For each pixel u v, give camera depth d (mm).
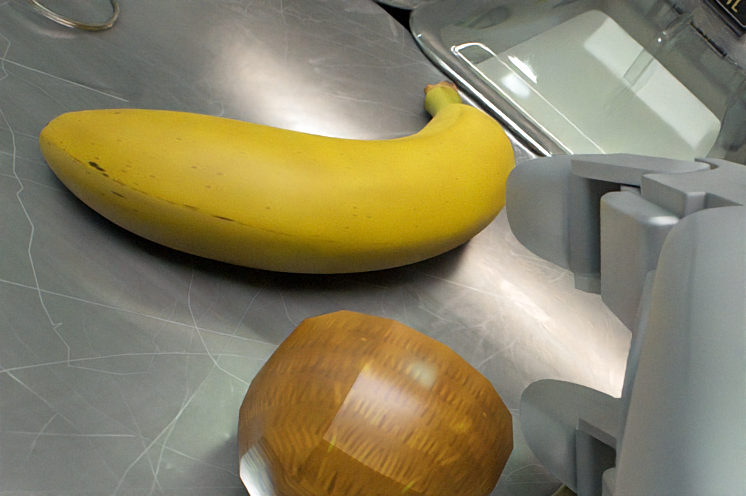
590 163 121
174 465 141
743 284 52
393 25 283
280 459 116
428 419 121
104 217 161
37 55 175
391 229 176
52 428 131
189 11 216
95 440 135
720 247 59
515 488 189
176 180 147
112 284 154
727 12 618
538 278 247
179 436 144
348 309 189
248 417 123
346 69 248
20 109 164
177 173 147
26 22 178
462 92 286
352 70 250
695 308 51
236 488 145
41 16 182
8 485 123
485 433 130
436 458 121
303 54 238
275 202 155
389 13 314
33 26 179
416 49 283
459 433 124
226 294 169
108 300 151
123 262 158
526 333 227
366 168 171
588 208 128
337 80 241
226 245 157
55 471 128
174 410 147
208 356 158
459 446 124
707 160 123
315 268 173
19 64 170
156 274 161
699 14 576
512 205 145
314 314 181
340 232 166
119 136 146
